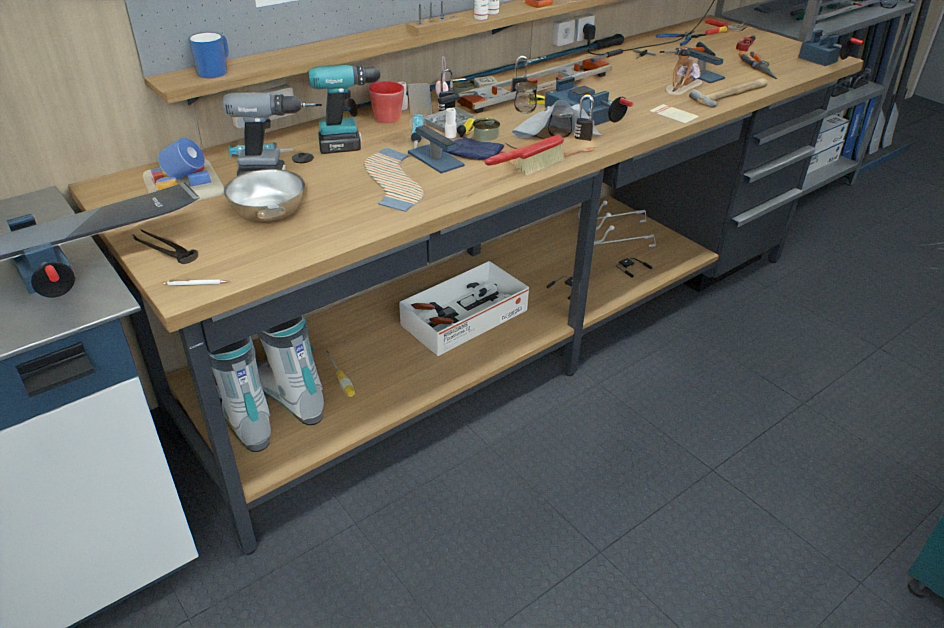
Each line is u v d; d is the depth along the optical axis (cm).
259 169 193.5
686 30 304.6
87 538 173.7
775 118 271.8
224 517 221.7
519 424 253.3
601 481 234.3
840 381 272.4
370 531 218.5
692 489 232.3
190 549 196.1
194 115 206.4
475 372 240.8
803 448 246.4
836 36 269.9
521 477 235.5
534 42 269.2
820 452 245.1
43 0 171.9
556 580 206.6
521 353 248.5
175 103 201.6
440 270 286.5
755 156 276.4
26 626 175.3
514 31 261.1
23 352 140.7
